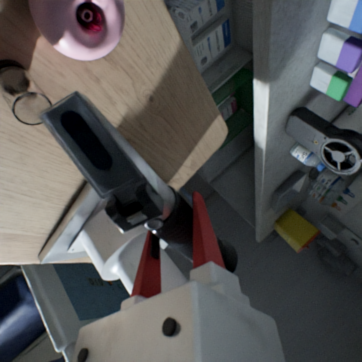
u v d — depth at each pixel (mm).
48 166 308
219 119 478
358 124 784
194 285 94
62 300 812
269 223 1454
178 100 374
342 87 458
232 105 1403
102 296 1032
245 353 95
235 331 97
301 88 508
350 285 2361
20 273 899
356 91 658
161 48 298
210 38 984
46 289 788
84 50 205
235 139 1775
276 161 731
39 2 176
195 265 128
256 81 437
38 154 289
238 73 1208
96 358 108
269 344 110
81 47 202
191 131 447
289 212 1534
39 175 309
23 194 312
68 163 324
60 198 356
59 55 235
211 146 527
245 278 2618
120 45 265
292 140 695
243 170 1974
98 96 288
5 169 276
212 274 115
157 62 307
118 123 332
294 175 971
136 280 157
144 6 254
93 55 214
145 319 101
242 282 2611
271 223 1505
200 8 890
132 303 142
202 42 972
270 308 2459
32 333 976
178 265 2849
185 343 82
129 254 381
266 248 2675
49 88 249
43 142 283
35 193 323
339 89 467
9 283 863
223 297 102
